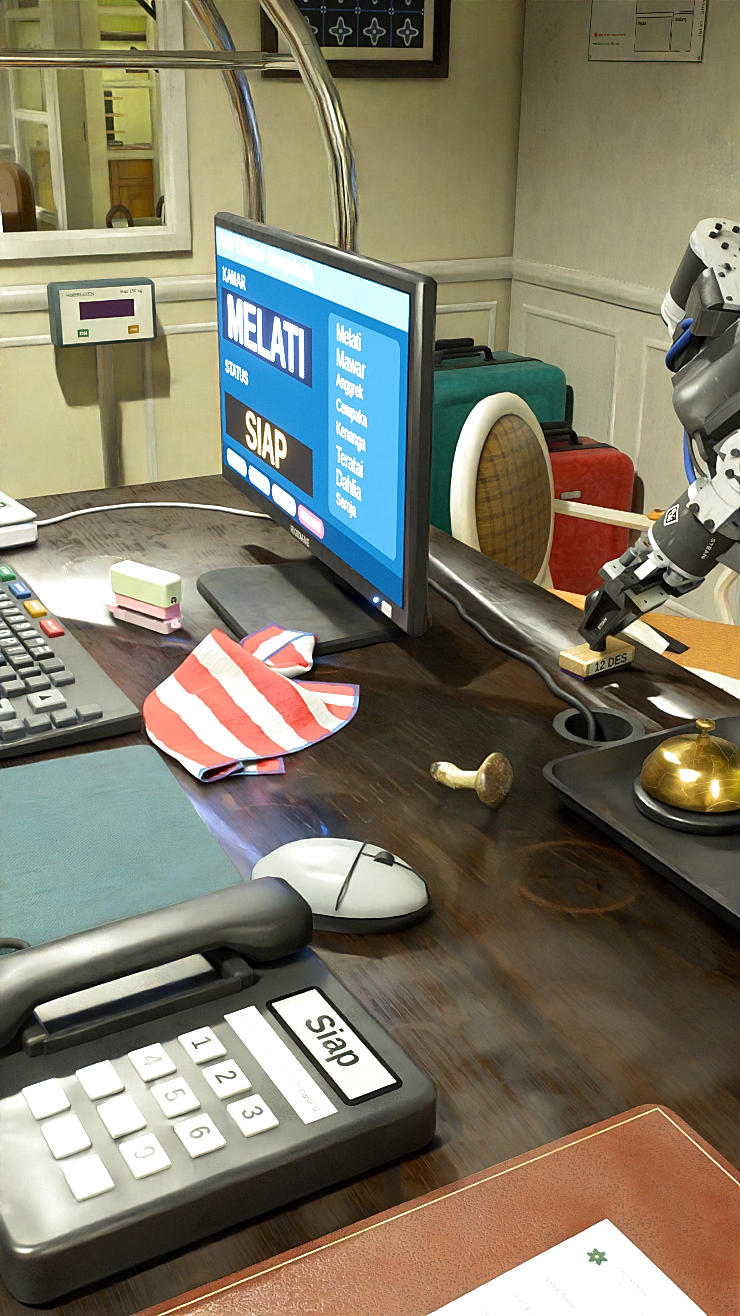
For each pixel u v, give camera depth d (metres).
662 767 0.900
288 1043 0.653
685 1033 0.712
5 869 0.845
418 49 3.437
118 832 0.886
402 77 3.432
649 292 3.278
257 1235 0.588
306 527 1.200
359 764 0.980
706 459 1.042
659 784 0.897
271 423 1.244
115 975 0.662
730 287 1.070
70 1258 0.547
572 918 0.807
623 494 3.379
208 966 0.708
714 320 1.057
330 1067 0.637
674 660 2.652
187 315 3.425
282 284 1.166
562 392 3.576
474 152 3.612
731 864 0.858
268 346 1.221
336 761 0.984
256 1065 0.639
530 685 1.107
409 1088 0.625
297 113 3.365
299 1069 0.636
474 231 3.695
